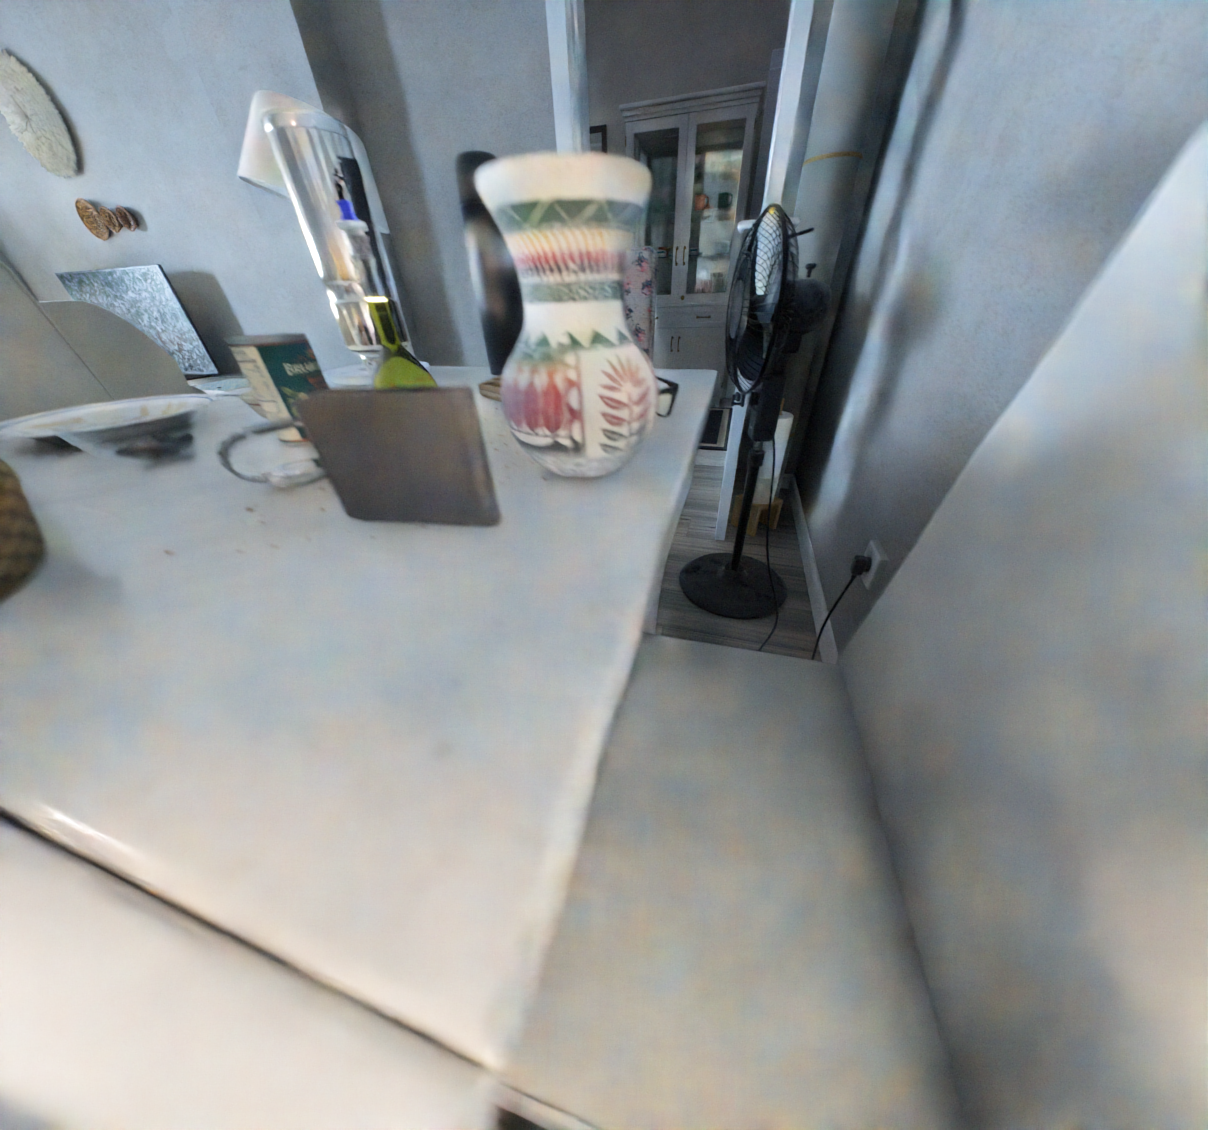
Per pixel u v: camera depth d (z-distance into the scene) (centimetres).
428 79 172.2
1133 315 24.8
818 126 123.6
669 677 51.6
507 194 21.4
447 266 213.4
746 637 119.8
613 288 25.4
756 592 131.3
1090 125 46.4
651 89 278.0
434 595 20.3
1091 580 23.3
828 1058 25.9
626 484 31.1
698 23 255.7
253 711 14.8
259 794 12.3
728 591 131.9
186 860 10.9
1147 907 17.8
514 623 18.3
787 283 87.7
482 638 17.6
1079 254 45.3
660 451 37.1
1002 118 64.4
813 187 130.3
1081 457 25.7
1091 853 20.3
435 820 11.5
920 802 32.7
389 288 57.1
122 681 16.2
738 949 30.1
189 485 34.0
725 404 357.7
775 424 104.3
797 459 198.0
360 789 12.3
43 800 12.4
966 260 69.0
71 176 236.3
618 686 16.1
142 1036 8.3
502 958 9.1
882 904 32.3
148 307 257.9
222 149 207.2
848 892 32.9
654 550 23.3
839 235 136.9
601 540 24.2
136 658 17.3
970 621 31.7
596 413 26.2
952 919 27.5
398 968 9.0
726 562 145.5
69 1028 8.4
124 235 252.5
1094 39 47.6
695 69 267.1
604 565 22.0
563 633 17.7
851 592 100.5
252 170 54.6
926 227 87.3
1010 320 55.4
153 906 10.4
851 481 112.8
